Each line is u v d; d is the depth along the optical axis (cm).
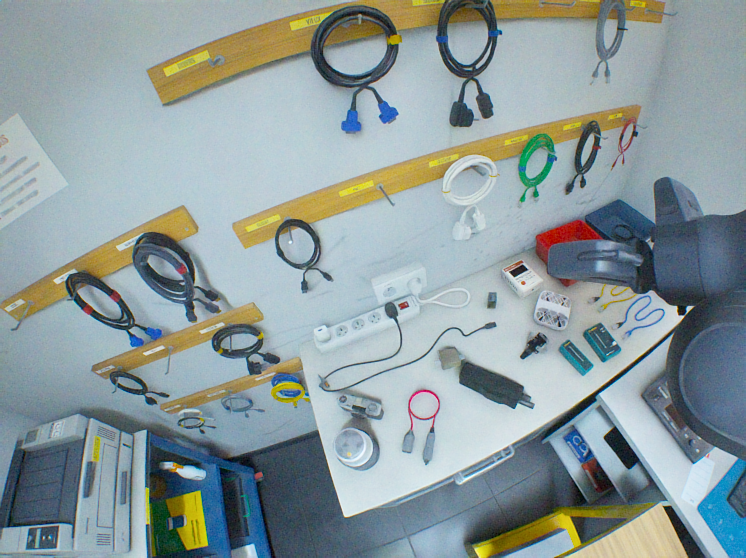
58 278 44.6
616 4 45.4
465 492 121.7
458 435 65.9
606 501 89.4
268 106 45.9
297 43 39.3
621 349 69.4
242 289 69.3
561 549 80.6
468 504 117.6
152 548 78.4
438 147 63.7
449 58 45.1
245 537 105.5
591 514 74.2
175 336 68.0
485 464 129.3
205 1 31.6
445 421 68.8
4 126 26.9
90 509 46.7
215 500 94.1
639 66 65.8
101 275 49.1
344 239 71.2
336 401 76.2
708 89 57.5
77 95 31.0
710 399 11.8
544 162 78.2
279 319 80.8
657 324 73.8
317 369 83.5
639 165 92.1
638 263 24.7
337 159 57.4
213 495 95.5
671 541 40.5
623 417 67.4
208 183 50.2
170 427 99.0
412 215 74.0
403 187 64.9
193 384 86.0
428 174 64.9
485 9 44.1
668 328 72.0
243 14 35.0
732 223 17.3
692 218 21.5
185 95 39.2
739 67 46.7
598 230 94.9
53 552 35.4
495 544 93.6
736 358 10.9
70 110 31.7
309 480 134.2
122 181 42.6
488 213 83.6
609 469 83.7
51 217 39.3
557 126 68.3
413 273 82.3
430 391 73.5
